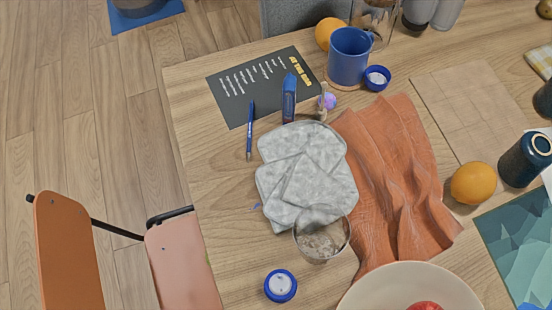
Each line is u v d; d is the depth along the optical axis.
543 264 0.614
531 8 0.918
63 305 0.590
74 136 1.650
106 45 1.898
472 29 0.876
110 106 1.717
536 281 0.601
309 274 0.630
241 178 0.712
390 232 0.656
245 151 0.737
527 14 0.906
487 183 0.610
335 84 0.797
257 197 0.694
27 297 1.323
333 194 0.640
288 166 0.699
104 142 1.630
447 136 0.736
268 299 0.613
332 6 0.936
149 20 1.959
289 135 0.745
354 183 0.666
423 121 0.757
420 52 0.841
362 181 0.699
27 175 1.567
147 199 1.504
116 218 1.470
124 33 1.932
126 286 1.348
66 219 0.699
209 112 0.780
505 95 0.779
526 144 0.612
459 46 0.850
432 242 0.644
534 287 0.597
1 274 1.363
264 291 0.619
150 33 1.921
